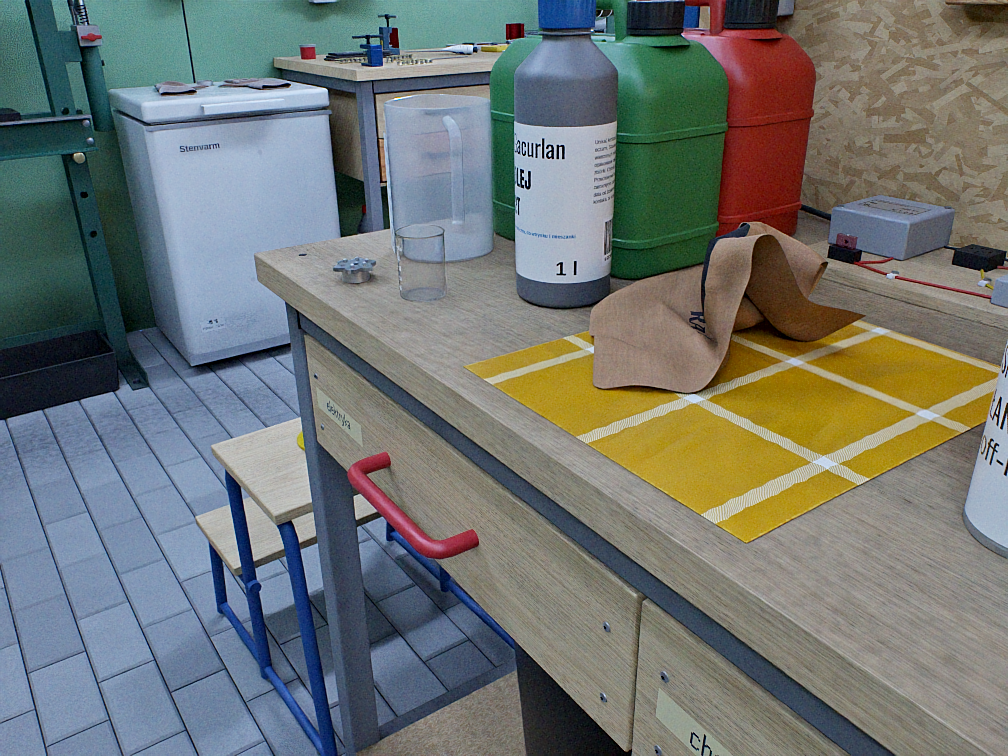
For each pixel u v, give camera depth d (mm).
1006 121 804
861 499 448
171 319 2730
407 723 1222
